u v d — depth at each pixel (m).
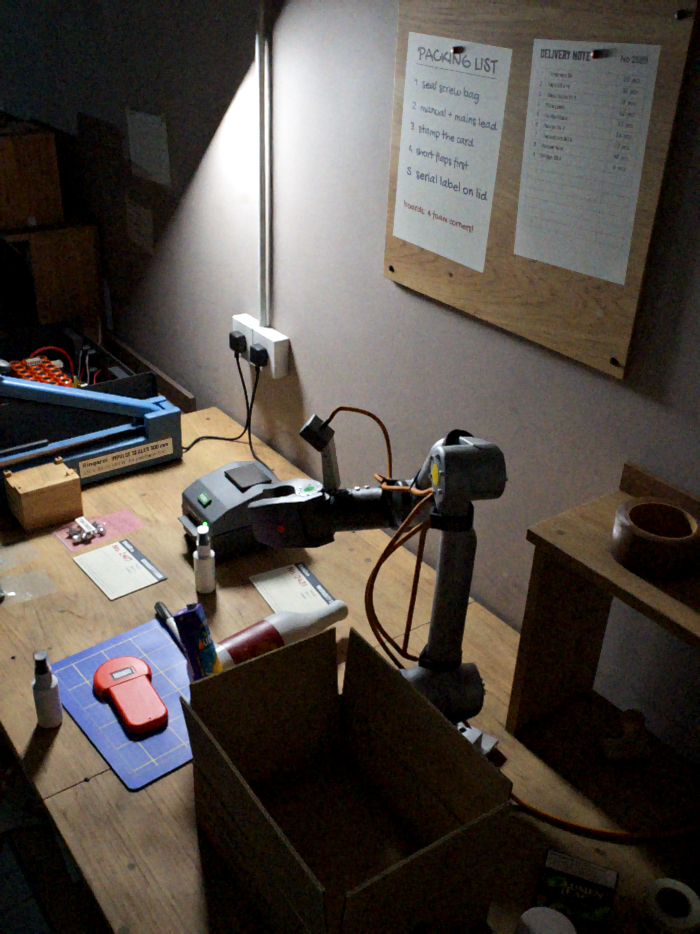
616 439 1.279
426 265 1.493
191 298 2.252
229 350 2.160
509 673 1.457
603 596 1.323
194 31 1.911
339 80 1.566
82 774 1.247
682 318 1.142
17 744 1.289
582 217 1.212
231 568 1.678
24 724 1.323
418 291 1.526
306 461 2.001
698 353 1.137
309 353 1.875
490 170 1.323
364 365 1.728
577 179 1.203
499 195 1.323
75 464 1.872
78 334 2.533
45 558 1.683
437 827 1.111
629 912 1.095
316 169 1.688
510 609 1.565
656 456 1.230
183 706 1.065
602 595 1.320
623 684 1.393
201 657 1.297
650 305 1.175
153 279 2.406
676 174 1.097
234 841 1.069
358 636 1.177
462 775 1.041
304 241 1.783
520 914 1.087
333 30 1.545
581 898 1.063
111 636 1.499
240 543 1.690
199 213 2.103
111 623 1.528
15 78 2.854
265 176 1.822
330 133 1.626
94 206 2.604
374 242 1.605
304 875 0.878
